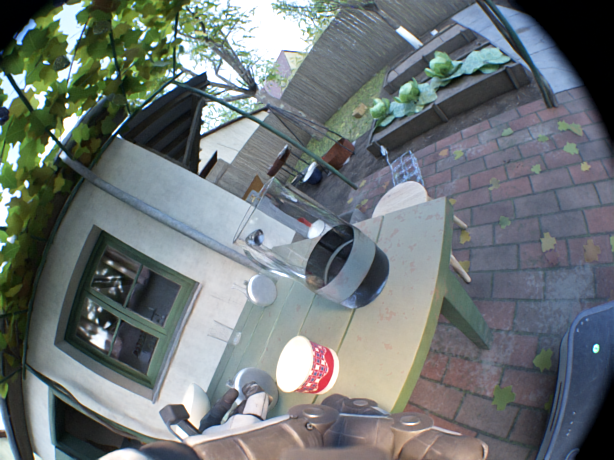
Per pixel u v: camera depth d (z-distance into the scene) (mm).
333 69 4020
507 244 562
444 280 215
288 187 2087
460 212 868
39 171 632
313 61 3981
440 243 220
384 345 232
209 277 1639
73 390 1039
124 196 1308
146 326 1600
